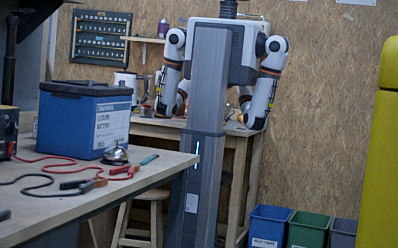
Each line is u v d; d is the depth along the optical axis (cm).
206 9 346.6
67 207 110.3
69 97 159.2
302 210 338.1
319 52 329.4
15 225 96.1
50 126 161.9
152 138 362.1
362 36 322.1
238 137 294.9
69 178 135.4
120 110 173.9
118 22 361.8
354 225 323.7
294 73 334.2
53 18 376.3
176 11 352.1
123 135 178.3
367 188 147.5
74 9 369.8
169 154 184.6
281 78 336.5
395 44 144.7
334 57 327.2
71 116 159.8
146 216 361.9
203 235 240.9
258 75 252.4
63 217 107.6
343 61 325.9
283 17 333.9
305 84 332.8
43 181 129.7
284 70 335.7
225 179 312.3
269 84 249.2
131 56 362.5
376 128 146.1
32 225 97.8
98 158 165.0
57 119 161.1
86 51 369.4
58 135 161.3
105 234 343.2
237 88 270.6
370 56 321.6
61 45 376.0
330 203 333.2
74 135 159.9
